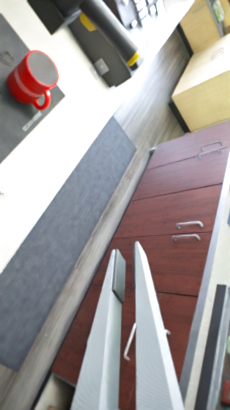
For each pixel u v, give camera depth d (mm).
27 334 1431
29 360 1423
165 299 1271
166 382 87
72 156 702
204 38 3394
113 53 762
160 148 2423
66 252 1698
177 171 1985
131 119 2436
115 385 106
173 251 1455
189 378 967
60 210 1710
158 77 2925
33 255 1526
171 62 3219
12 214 558
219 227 1372
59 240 1672
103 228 1978
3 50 589
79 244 1785
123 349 1220
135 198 2084
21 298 1436
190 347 1042
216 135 2000
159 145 2479
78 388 100
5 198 551
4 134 567
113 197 2107
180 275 1315
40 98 649
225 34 3332
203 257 1306
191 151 2060
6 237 541
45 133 649
